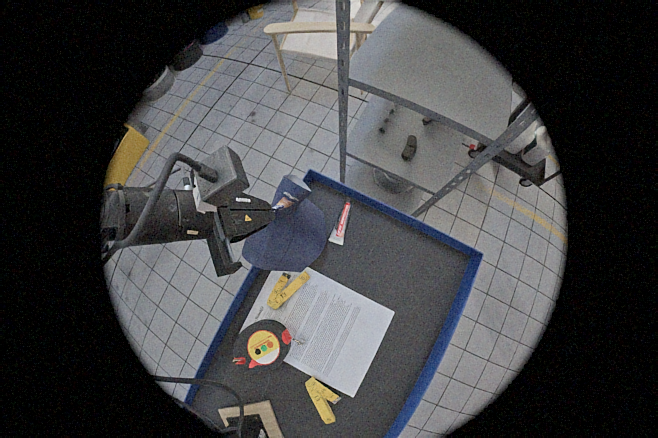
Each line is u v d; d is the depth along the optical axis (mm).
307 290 467
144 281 1342
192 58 1737
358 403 410
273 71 1699
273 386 424
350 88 1618
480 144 1268
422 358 425
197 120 1621
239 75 1713
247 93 1655
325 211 506
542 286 1223
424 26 592
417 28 588
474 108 507
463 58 552
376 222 495
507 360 1135
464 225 1341
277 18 1905
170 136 1603
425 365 421
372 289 462
